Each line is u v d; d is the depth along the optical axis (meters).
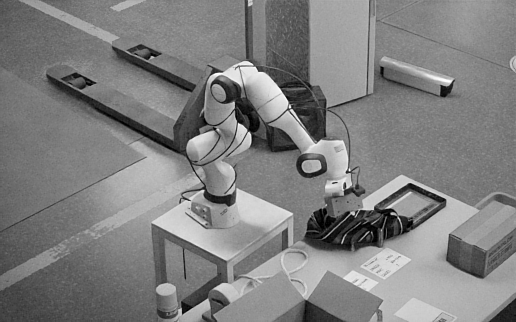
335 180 3.932
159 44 7.412
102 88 6.714
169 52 7.309
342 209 3.947
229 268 4.209
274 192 5.879
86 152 6.180
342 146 3.942
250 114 6.294
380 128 6.463
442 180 5.981
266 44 6.812
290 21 6.501
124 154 6.182
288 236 4.478
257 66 4.007
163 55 7.103
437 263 3.924
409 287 3.805
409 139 6.355
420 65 7.158
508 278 3.843
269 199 5.821
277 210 4.475
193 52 7.310
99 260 5.340
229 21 7.728
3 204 5.722
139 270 5.277
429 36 7.532
